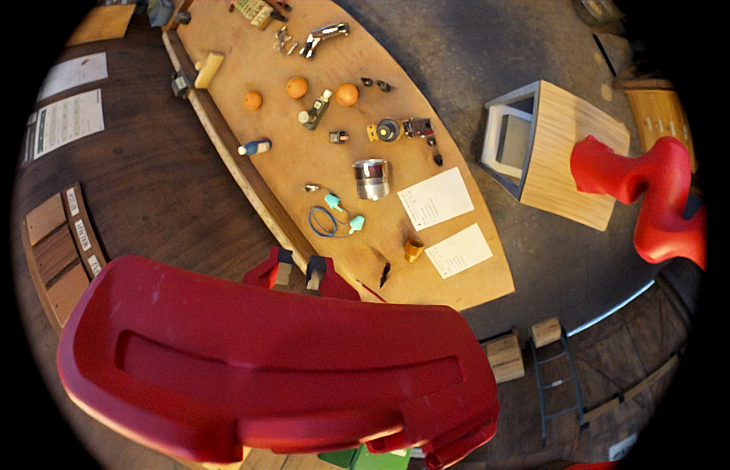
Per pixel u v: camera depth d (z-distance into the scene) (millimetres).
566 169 393
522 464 572
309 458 332
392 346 82
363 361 71
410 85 351
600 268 963
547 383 1086
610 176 223
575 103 291
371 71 358
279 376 56
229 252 480
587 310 1145
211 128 477
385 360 74
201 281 70
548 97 328
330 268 130
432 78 954
